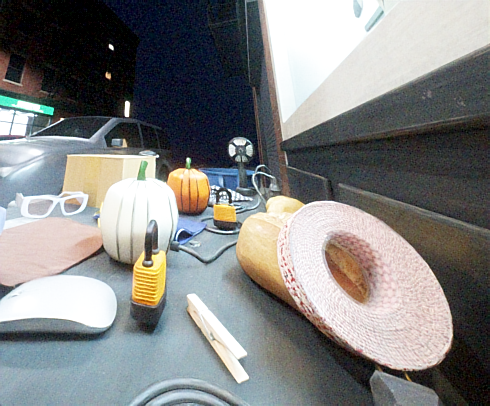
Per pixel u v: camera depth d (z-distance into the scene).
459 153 0.160
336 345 0.172
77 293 0.193
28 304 0.178
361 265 0.194
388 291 0.158
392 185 0.242
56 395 0.130
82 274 0.257
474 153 0.149
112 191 0.309
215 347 0.164
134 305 0.183
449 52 0.160
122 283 0.242
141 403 0.125
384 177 0.255
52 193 2.194
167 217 0.289
